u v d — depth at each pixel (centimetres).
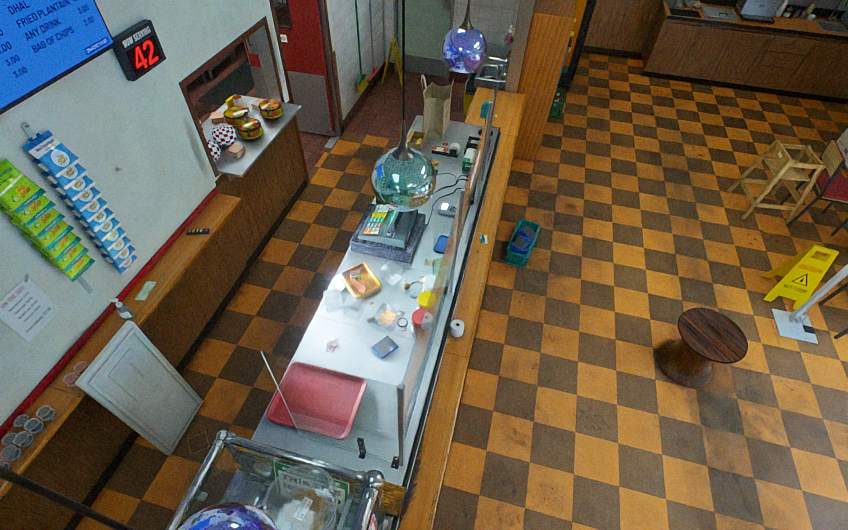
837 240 469.3
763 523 293.0
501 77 495.9
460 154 393.5
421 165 160.7
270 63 389.2
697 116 626.2
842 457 322.3
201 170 328.0
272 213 443.5
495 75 525.7
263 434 229.6
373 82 649.5
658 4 679.2
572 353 372.8
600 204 497.8
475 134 414.7
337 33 499.9
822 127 615.3
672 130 600.9
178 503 292.1
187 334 350.4
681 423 335.8
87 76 228.5
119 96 248.9
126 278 281.1
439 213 341.8
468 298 297.0
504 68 501.3
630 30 713.6
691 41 645.4
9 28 183.9
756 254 453.2
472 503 296.4
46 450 249.7
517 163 543.8
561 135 586.3
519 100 468.4
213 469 306.2
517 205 493.2
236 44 335.3
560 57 451.7
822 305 412.5
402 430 185.6
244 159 356.4
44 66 200.2
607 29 720.8
